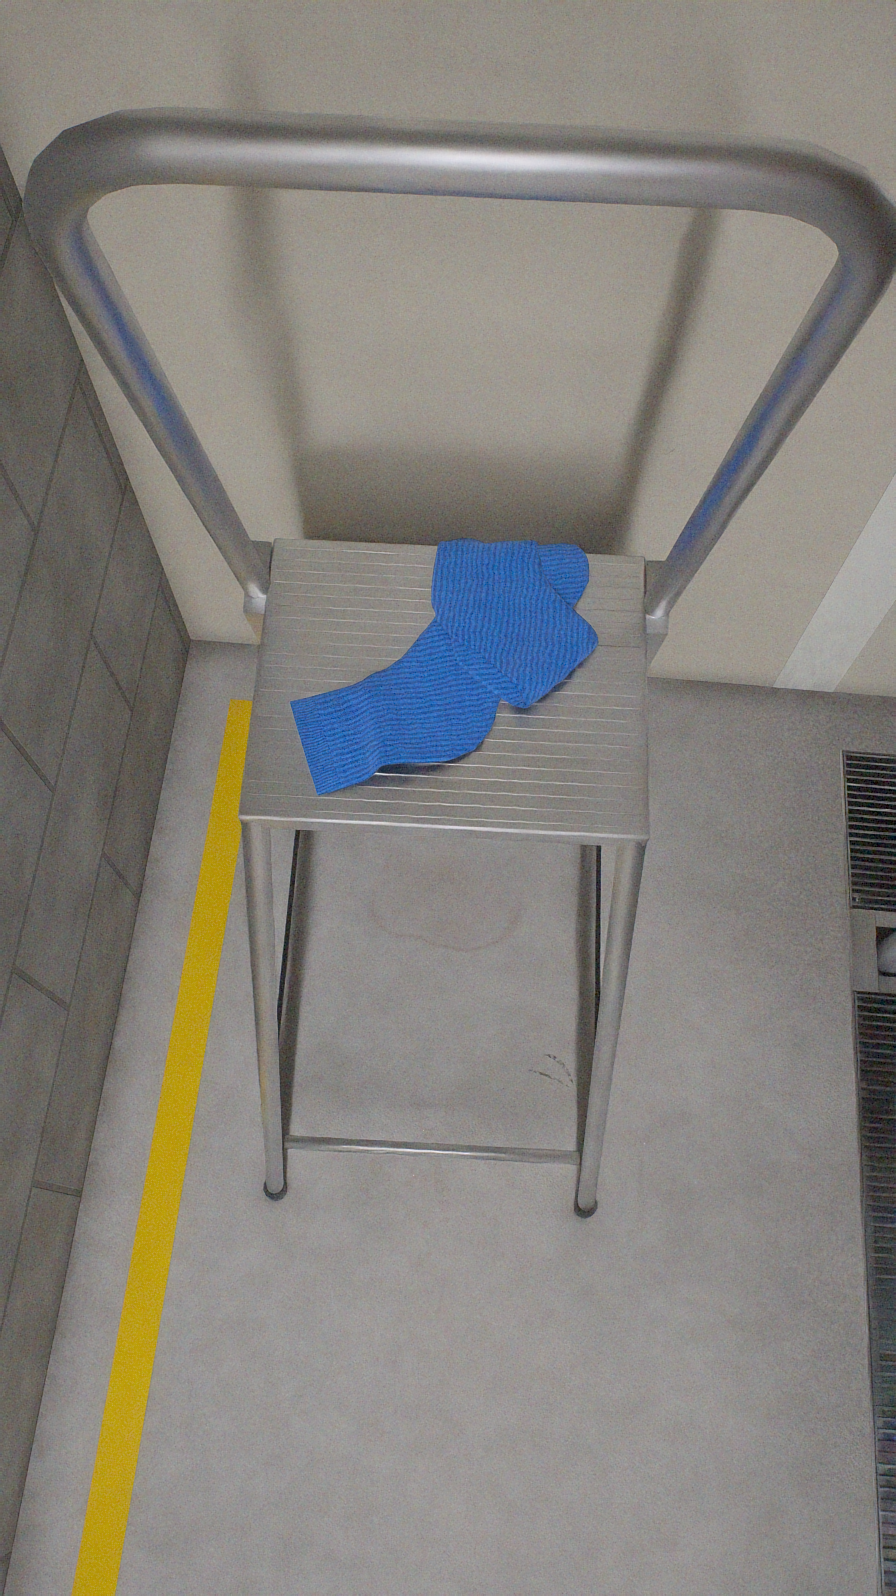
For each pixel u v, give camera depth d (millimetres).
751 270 1071
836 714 1771
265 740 883
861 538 1426
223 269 1124
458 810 864
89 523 1317
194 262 1119
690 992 1605
